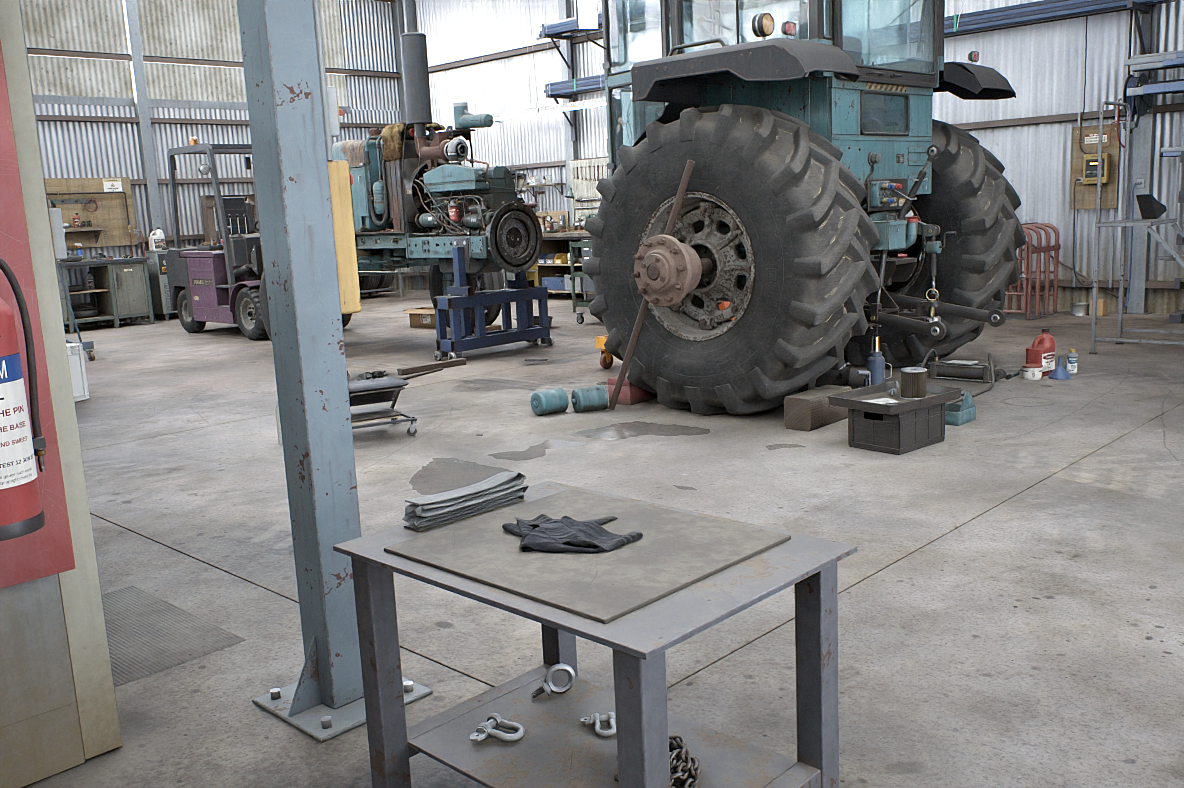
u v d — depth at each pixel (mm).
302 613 2741
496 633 3177
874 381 6767
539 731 2202
